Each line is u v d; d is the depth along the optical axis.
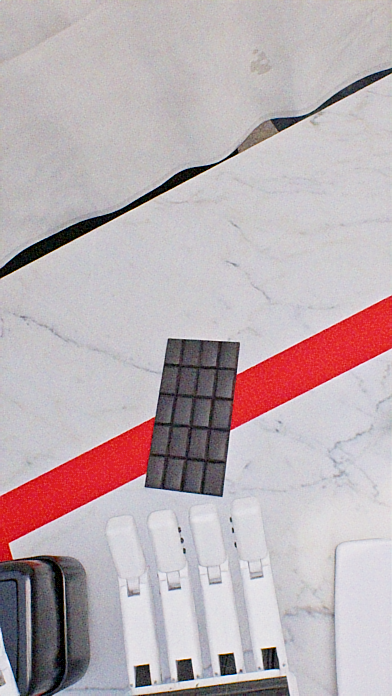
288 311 0.477
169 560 0.269
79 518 0.457
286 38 0.460
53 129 0.442
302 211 0.506
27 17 0.361
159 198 0.545
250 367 0.468
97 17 0.383
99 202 0.534
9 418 0.501
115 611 0.427
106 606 0.429
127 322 0.507
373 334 0.454
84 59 0.402
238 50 0.458
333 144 0.522
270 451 0.441
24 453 0.486
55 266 0.545
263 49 0.471
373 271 0.472
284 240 0.500
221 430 0.452
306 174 0.518
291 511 0.423
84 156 0.477
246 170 0.534
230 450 0.448
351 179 0.506
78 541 0.451
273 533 0.421
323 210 0.502
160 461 0.451
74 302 0.526
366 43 0.504
